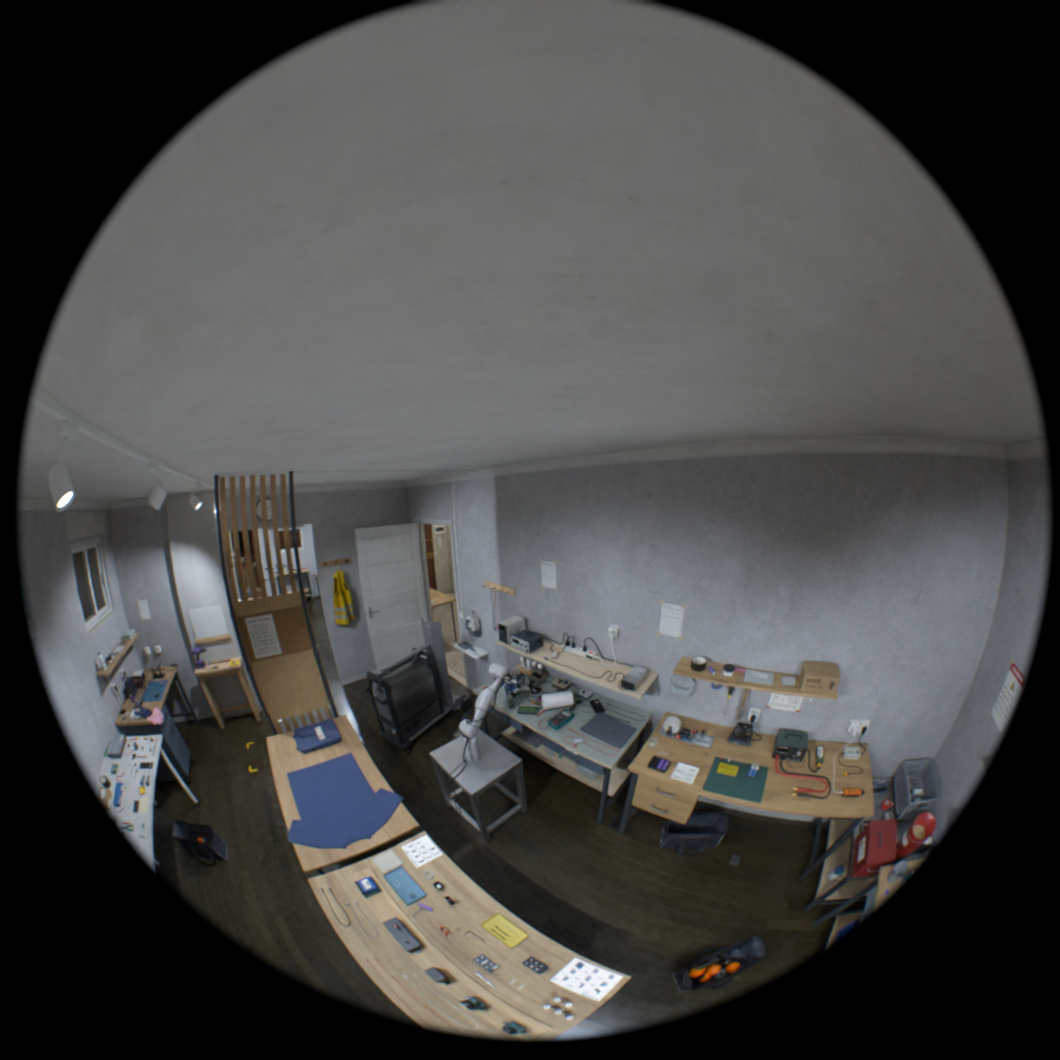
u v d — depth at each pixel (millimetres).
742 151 76
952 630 442
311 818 789
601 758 1443
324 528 3157
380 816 960
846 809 440
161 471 755
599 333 417
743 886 593
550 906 808
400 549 3683
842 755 774
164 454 563
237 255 124
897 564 788
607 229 201
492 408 828
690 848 1070
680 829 1253
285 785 937
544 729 1755
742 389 612
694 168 110
